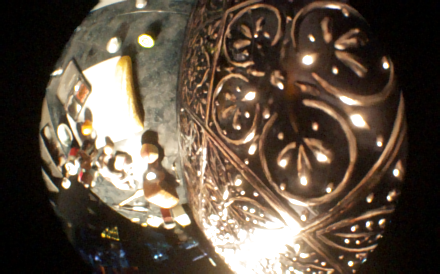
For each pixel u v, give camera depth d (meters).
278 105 0.075
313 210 0.056
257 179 0.107
